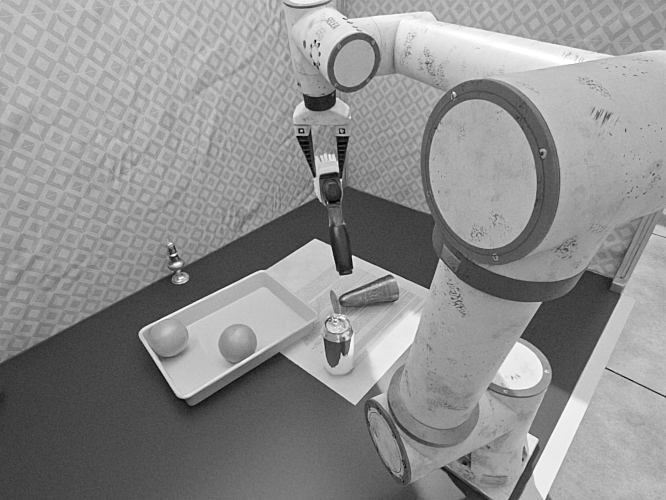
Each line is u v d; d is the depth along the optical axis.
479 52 0.441
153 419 0.785
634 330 2.123
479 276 0.292
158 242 1.100
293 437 0.742
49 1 0.747
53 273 0.930
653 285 2.404
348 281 1.105
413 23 0.546
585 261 0.275
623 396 1.808
